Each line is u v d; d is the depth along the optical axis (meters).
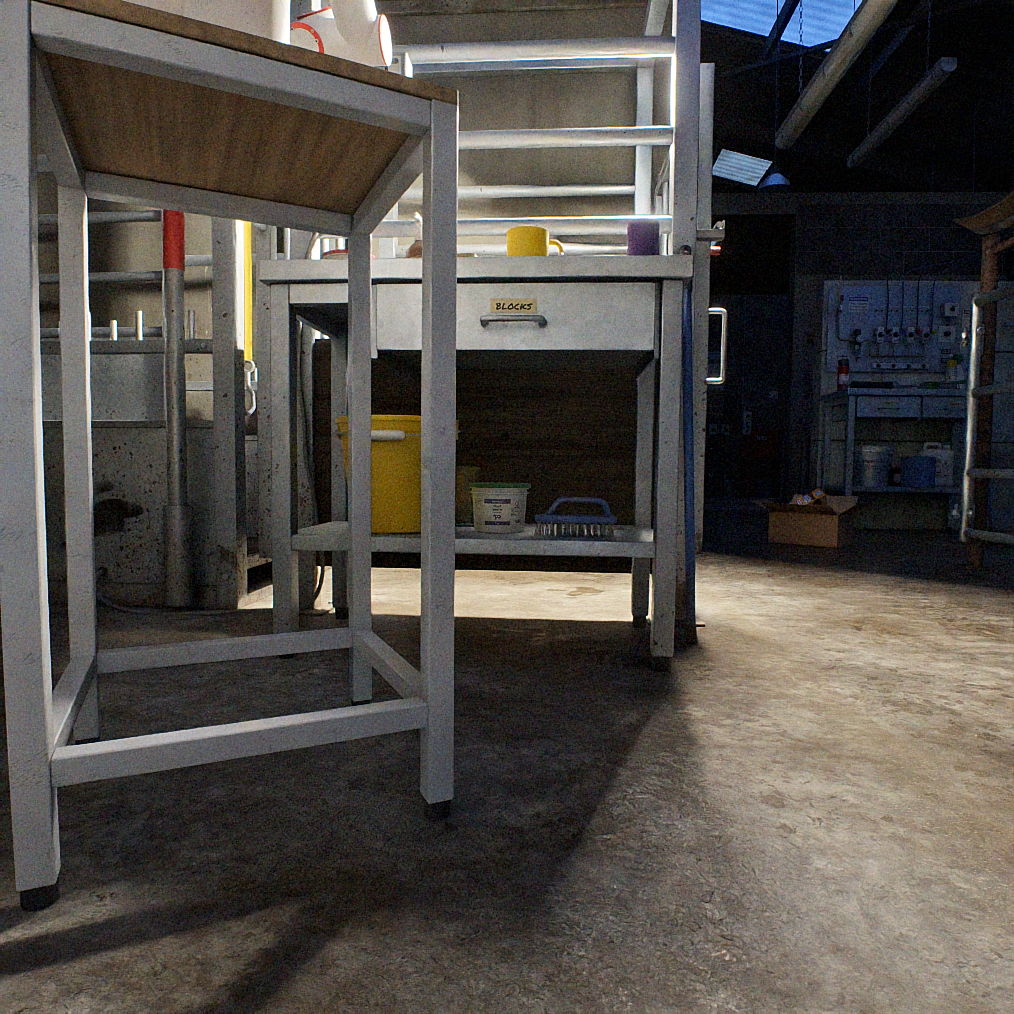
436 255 0.683
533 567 1.722
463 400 1.708
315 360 1.730
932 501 4.423
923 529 4.440
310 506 1.735
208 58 0.579
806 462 6.241
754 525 4.709
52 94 0.627
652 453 1.588
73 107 0.686
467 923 0.560
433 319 0.686
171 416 1.684
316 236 1.669
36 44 0.537
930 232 6.074
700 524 1.732
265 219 0.934
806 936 0.545
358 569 1.021
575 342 1.242
